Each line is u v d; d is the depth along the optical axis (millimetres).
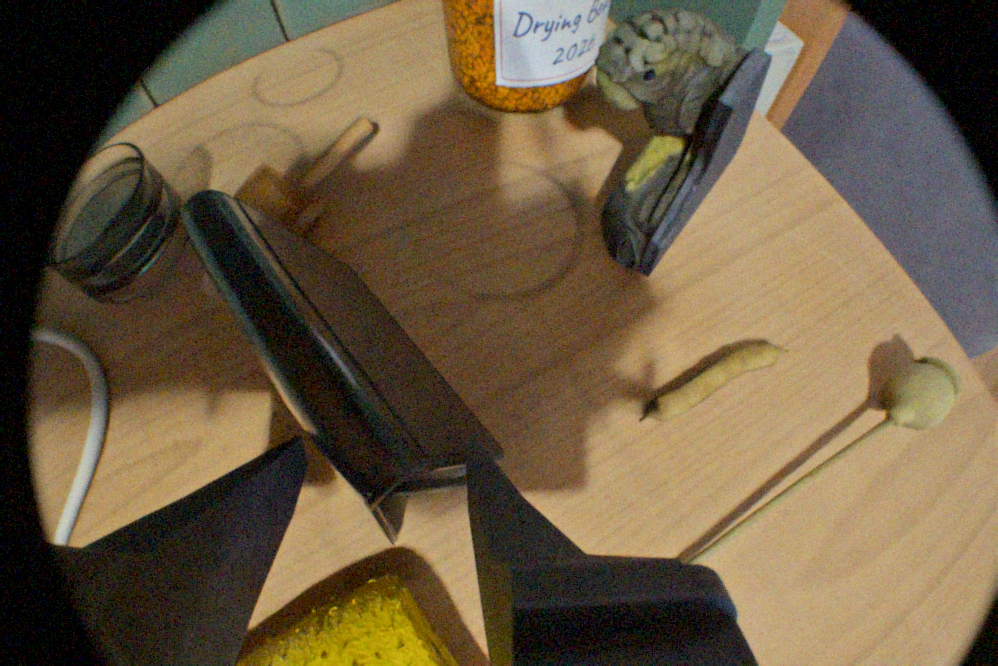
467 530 161
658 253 171
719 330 189
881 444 176
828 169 790
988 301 604
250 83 228
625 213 174
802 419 178
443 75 231
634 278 195
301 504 161
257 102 223
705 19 109
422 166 210
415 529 160
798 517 166
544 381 179
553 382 179
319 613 137
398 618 132
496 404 175
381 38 241
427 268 193
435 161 211
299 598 151
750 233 205
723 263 199
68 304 183
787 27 555
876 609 155
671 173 163
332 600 151
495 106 214
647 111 137
